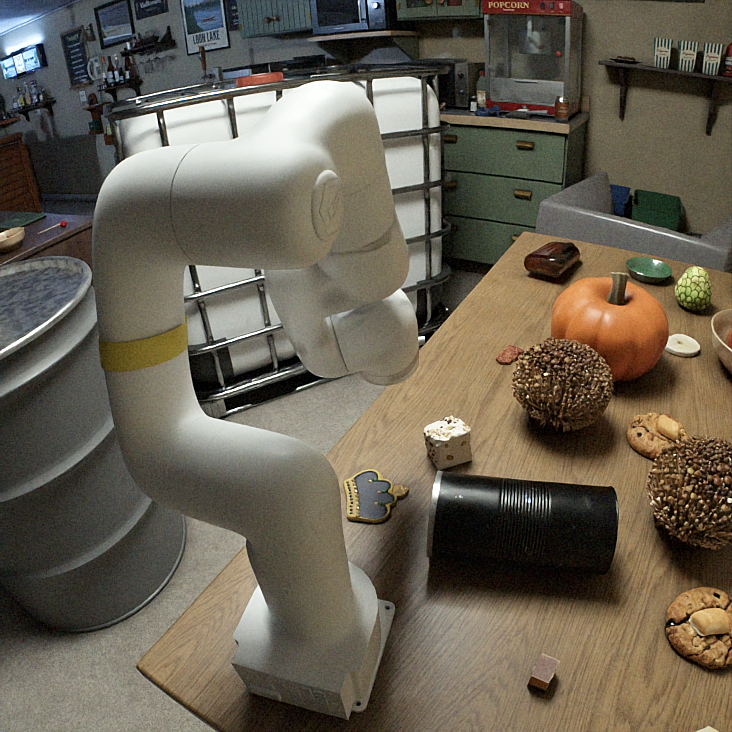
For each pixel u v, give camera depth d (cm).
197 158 28.3
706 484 49.5
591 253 130.3
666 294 110.0
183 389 39.4
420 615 53.6
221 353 191.7
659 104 237.1
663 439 69.8
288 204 26.7
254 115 155.8
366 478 70.1
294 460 34.9
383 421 80.9
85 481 110.2
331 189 28.6
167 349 36.9
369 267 41.3
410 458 73.8
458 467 71.7
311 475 34.7
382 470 72.3
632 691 43.2
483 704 44.6
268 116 29.7
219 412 200.1
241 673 44.0
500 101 242.8
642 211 236.9
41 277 121.6
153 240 30.4
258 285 184.0
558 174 235.8
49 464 101.3
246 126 155.6
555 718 42.4
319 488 34.9
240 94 146.3
